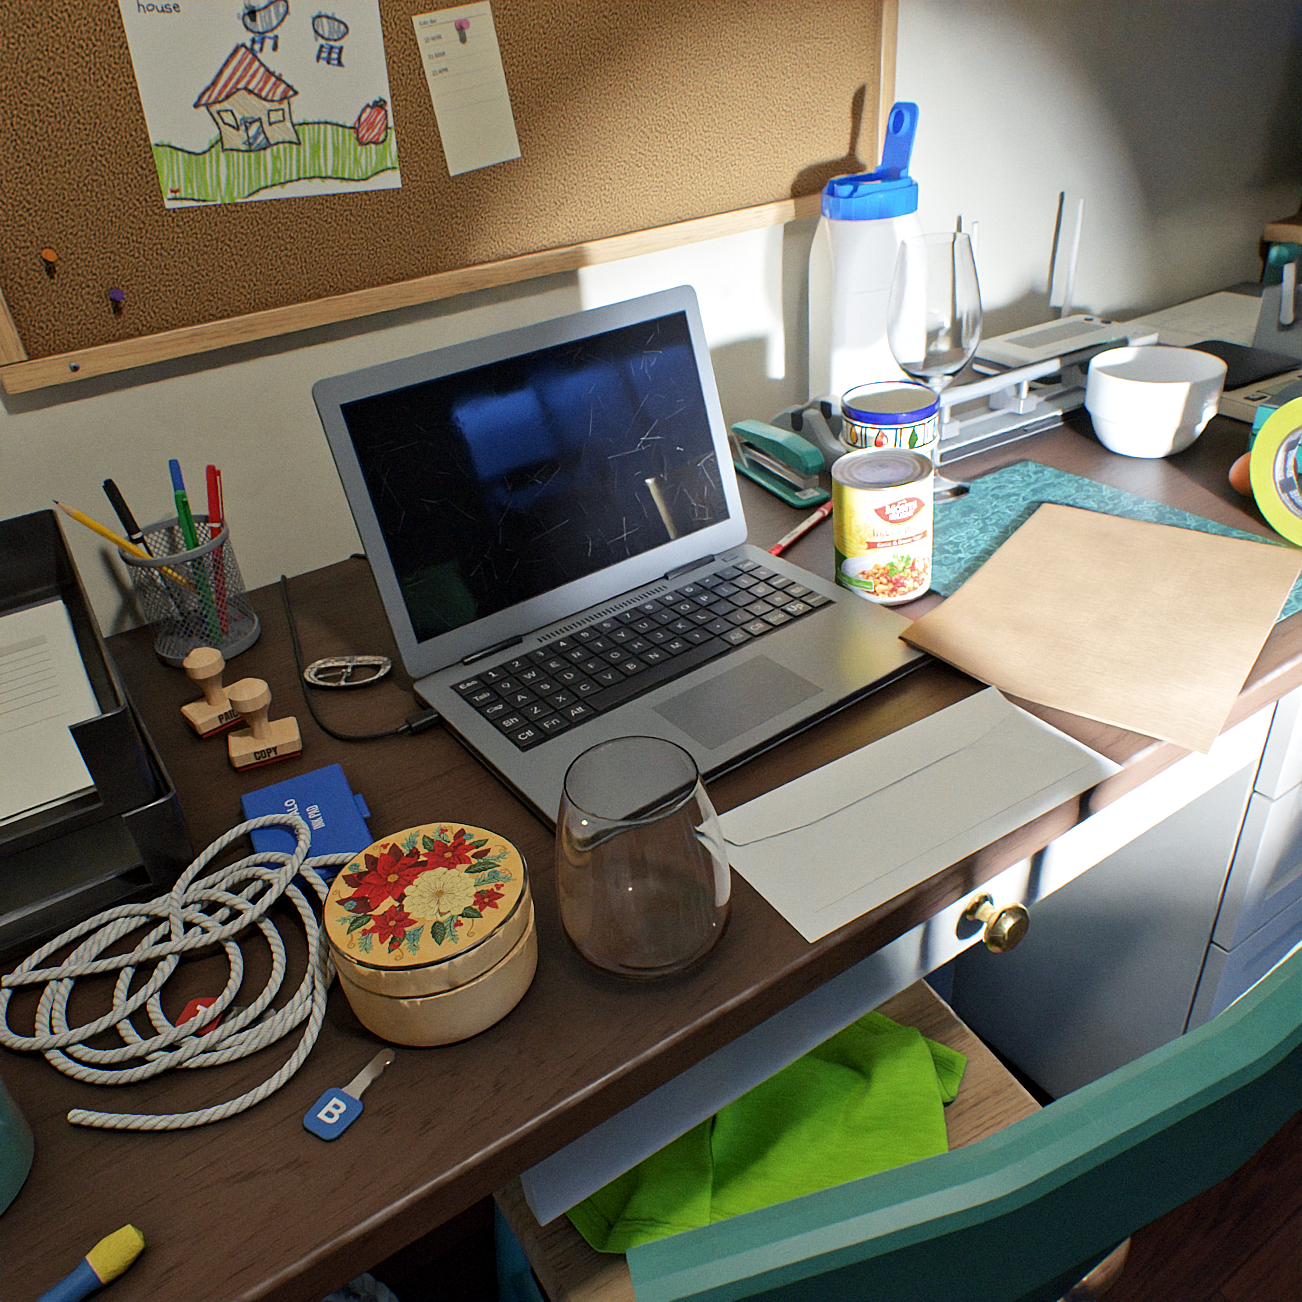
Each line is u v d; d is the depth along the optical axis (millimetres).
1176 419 986
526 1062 503
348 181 871
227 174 822
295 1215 448
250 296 867
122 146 778
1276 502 870
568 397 806
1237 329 1407
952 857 592
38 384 803
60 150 759
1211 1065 336
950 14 1143
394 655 836
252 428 921
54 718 662
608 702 729
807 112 1083
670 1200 708
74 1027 544
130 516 824
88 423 850
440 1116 482
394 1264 1169
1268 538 877
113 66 756
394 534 748
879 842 602
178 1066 514
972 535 921
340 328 927
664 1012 521
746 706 714
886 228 1026
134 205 797
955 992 1367
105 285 808
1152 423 992
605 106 965
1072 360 1094
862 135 1131
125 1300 423
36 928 603
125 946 590
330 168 860
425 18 853
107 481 807
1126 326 1288
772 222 1103
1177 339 1393
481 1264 1161
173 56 772
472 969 491
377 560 745
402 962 480
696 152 1033
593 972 546
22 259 773
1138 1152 328
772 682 736
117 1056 514
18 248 769
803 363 1230
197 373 879
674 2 960
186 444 897
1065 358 1091
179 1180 466
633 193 1015
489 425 774
